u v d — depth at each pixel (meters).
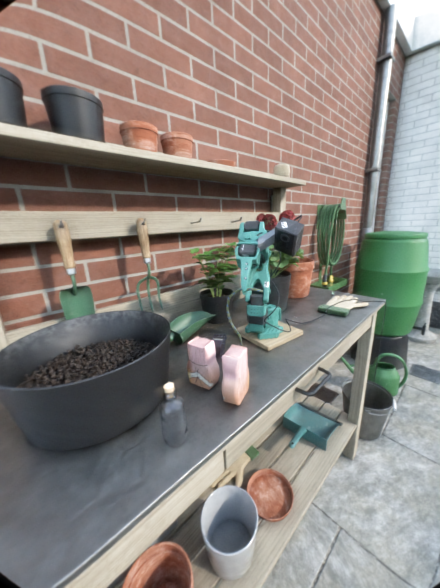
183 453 0.349
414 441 1.275
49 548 0.249
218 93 0.890
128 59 0.666
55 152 0.509
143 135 0.604
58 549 0.248
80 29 0.583
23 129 0.426
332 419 1.161
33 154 0.516
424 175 2.378
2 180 0.535
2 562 0.235
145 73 0.703
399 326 1.756
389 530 0.915
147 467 0.331
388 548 0.864
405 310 1.702
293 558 0.850
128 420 0.385
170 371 0.554
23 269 0.587
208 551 0.638
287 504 0.815
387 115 2.365
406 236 1.599
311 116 1.342
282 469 0.938
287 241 0.449
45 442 0.352
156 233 0.752
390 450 1.231
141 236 0.673
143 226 0.670
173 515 0.354
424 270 1.637
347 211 1.926
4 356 0.412
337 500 1.021
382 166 2.487
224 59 0.883
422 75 2.234
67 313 0.588
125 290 0.775
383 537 0.895
